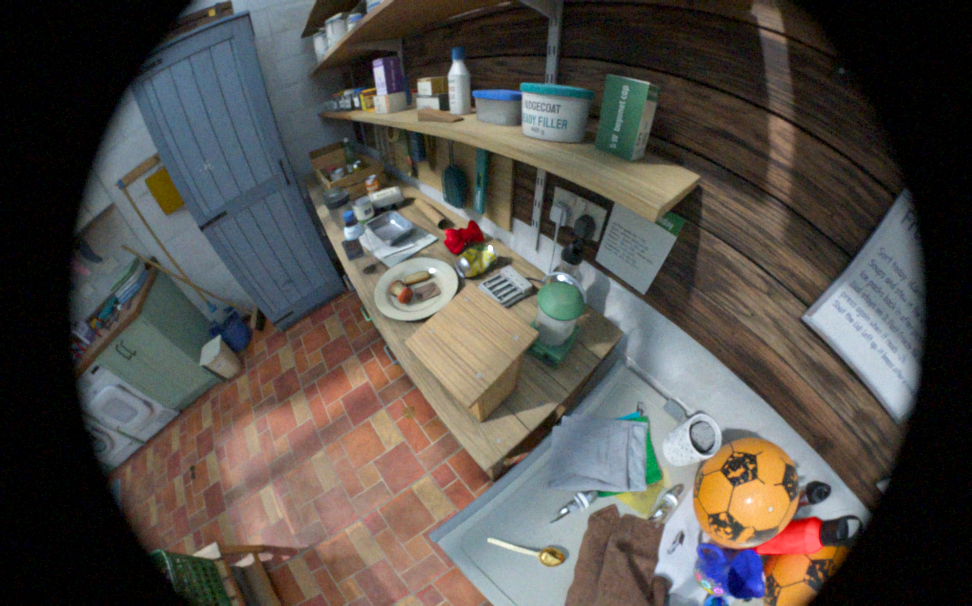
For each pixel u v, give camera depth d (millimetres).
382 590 694
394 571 770
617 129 290
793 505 177
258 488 898
